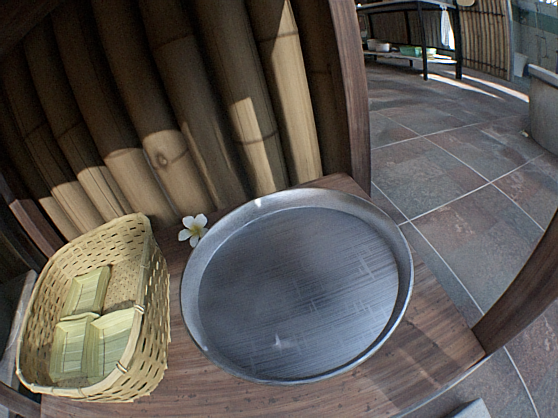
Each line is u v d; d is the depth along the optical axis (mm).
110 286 318
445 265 448
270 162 414
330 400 162
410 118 1072
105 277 316
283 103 363
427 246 501
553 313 233
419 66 2368
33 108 234
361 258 269
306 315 231
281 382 160
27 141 247
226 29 266
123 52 243
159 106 320
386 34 2497
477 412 170
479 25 1664
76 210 363
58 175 316
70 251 318
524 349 229
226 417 162
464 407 196
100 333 244
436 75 1888
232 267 302
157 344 205
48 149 286
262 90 346
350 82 300
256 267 294
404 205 622
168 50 263
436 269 449
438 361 157
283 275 276
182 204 422
